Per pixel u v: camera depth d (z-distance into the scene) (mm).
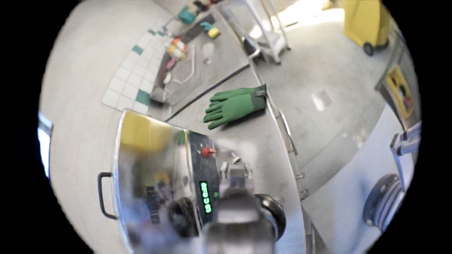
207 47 655
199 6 1107
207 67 564
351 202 178
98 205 164
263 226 71
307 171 855
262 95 320
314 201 267
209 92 476
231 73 444
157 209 137
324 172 760
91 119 290
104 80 389
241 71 442
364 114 648
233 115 332
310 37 1197
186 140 276
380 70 499
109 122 384
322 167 787
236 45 491
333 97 899
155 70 775
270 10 1164
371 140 201
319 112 958
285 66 1311
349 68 816
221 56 532
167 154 213
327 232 176
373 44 425
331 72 955
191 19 1199
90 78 298
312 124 970
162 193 163
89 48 259
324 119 911
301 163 922
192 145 281
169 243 107
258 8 1151
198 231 169
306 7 1039
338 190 231
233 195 140
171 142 235
